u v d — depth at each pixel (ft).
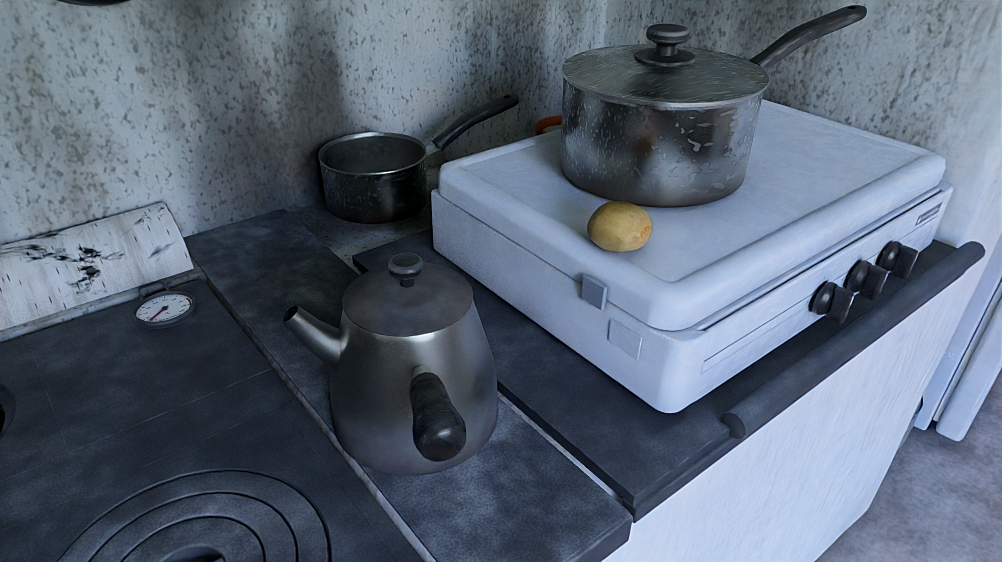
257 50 2.773
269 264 2.730
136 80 2.545
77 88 2.440
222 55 2.693
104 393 2.118
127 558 1.643
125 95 2.546
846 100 2.974
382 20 3.053
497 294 2.405
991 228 2.980
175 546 1.672
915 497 4.283
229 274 2.666
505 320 2.348
